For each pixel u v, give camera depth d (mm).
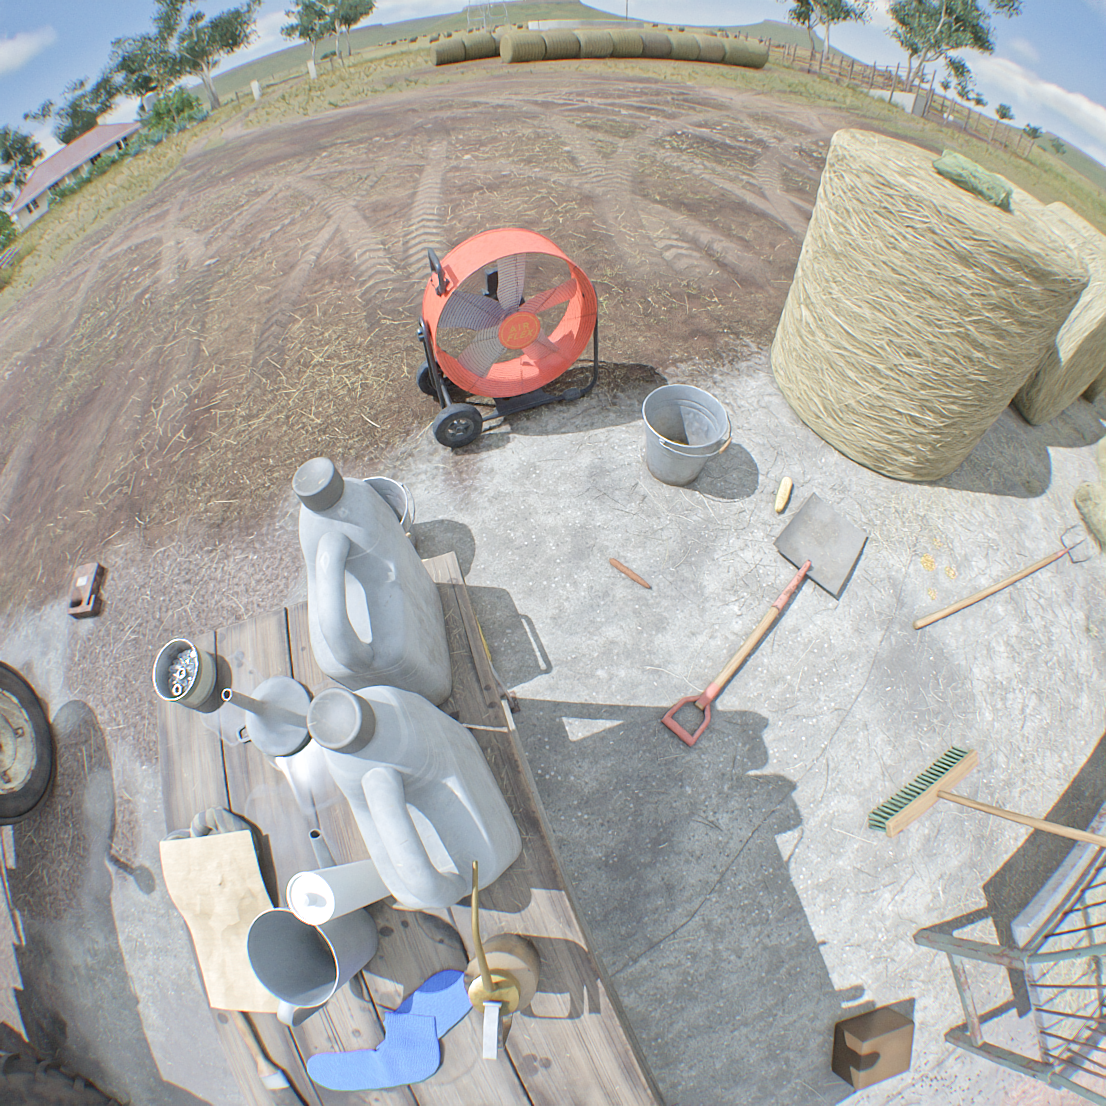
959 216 919
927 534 1680
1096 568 1510
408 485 1891
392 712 350
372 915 463
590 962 434
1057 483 1801
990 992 697
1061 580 1504
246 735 585
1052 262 820
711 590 1610
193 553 1759
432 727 387
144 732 1339
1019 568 1560
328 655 437
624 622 1565
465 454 1959
